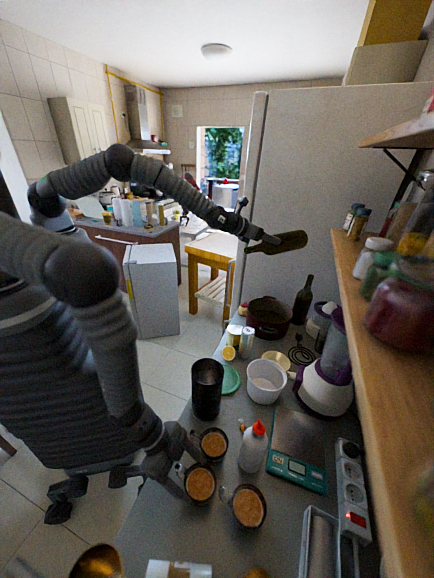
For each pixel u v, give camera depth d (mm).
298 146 931
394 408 266
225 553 503
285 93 865
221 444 629
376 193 912
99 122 3117
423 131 308
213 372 748
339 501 580
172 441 499
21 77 2490
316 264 1140
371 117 811
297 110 877
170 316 2264
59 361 695
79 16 2154
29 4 2000
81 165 630
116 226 2636
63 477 1349
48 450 989
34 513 1212
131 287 1997
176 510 561
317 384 729
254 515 507
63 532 1156
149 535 523
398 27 1196
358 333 378
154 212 4326
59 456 1023
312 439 687
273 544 517
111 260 308
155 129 4655
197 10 1997
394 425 249
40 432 866
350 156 885
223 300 2429
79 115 2845
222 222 718
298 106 870
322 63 3019
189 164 5039
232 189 5441
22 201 2977
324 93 826
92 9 2038
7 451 1396
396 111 781
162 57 3018
